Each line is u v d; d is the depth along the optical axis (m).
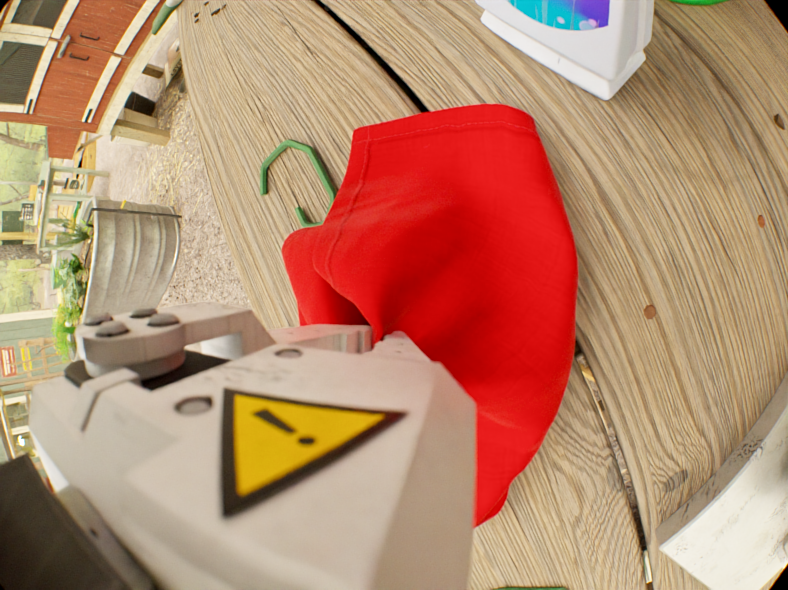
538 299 0.109
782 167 0.053
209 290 1.618
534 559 0.120
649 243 0.098
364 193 0.139
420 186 0.131
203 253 1.631
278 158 0.174
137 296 1.692
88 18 0.617
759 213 0.067
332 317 0.114
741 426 0.073
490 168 0.119
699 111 0.076
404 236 0.111
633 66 0.083
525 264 0.117
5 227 2.138
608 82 0.086
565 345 0.102
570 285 0.102
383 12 0.138
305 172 0.165
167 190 1.833
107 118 1.298
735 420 0.076
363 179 0.143
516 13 0.084
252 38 0.187
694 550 0.065
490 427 0.125
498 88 0.118
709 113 0.073
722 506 0.062
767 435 0.055
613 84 0.087
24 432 2.556
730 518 0.057
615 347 0.106
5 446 1.265
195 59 0.226
